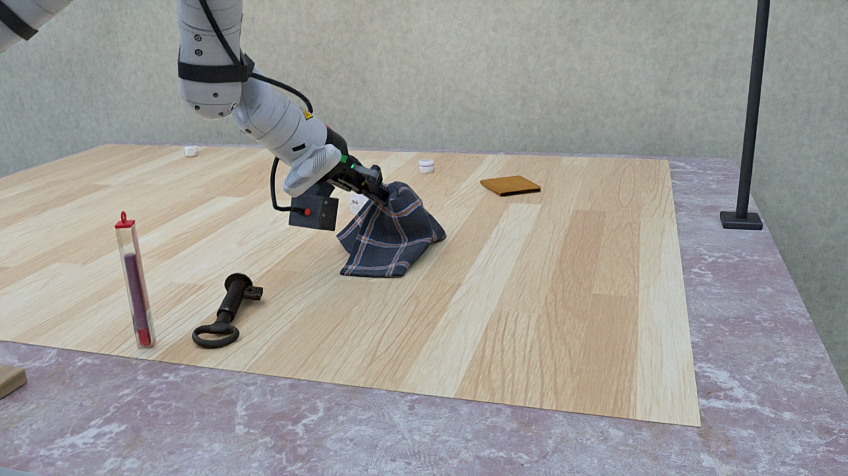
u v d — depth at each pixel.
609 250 1.085
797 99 1.628
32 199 1.479
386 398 0.720
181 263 1.095
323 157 0.923
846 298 1.742
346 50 1.884
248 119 0.896
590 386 0.725
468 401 0.709
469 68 1.811
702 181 1.433
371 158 1.717
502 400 0.707
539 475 0.599
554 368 0.761
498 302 0.923
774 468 0.594
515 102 1.808
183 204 1.402
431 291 0.964
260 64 1.964
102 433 0.676
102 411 0.712
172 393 0.741
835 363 1.801
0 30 0.604
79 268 1.090
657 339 0.813
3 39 0.613
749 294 0.921
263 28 1.927
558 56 1.743
